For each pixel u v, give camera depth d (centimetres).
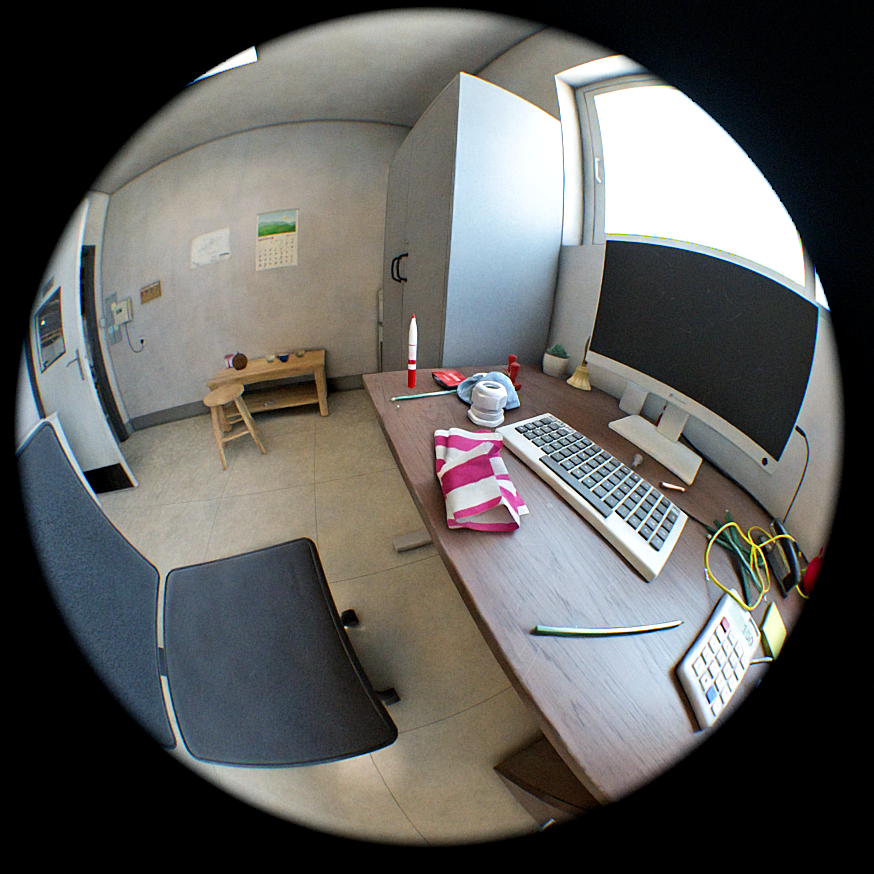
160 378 138.2
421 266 73.6
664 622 10.4
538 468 29.5
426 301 74.9
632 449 35.8
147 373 127.3
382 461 143.8
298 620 29.9
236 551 77.7
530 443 33.5
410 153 61.4
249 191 101.2
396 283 103.0
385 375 59.6
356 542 94.4
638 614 12.2
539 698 8.5
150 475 97.9
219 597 28.1
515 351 80.0
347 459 142.8
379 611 69.5
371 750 13.0
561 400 53.2
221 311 146.3
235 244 123.0
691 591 11.7
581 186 52.7
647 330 35.6
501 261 61.0
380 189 146.2
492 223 53.6
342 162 118.9
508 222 54.7
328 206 139.9
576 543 20.3
